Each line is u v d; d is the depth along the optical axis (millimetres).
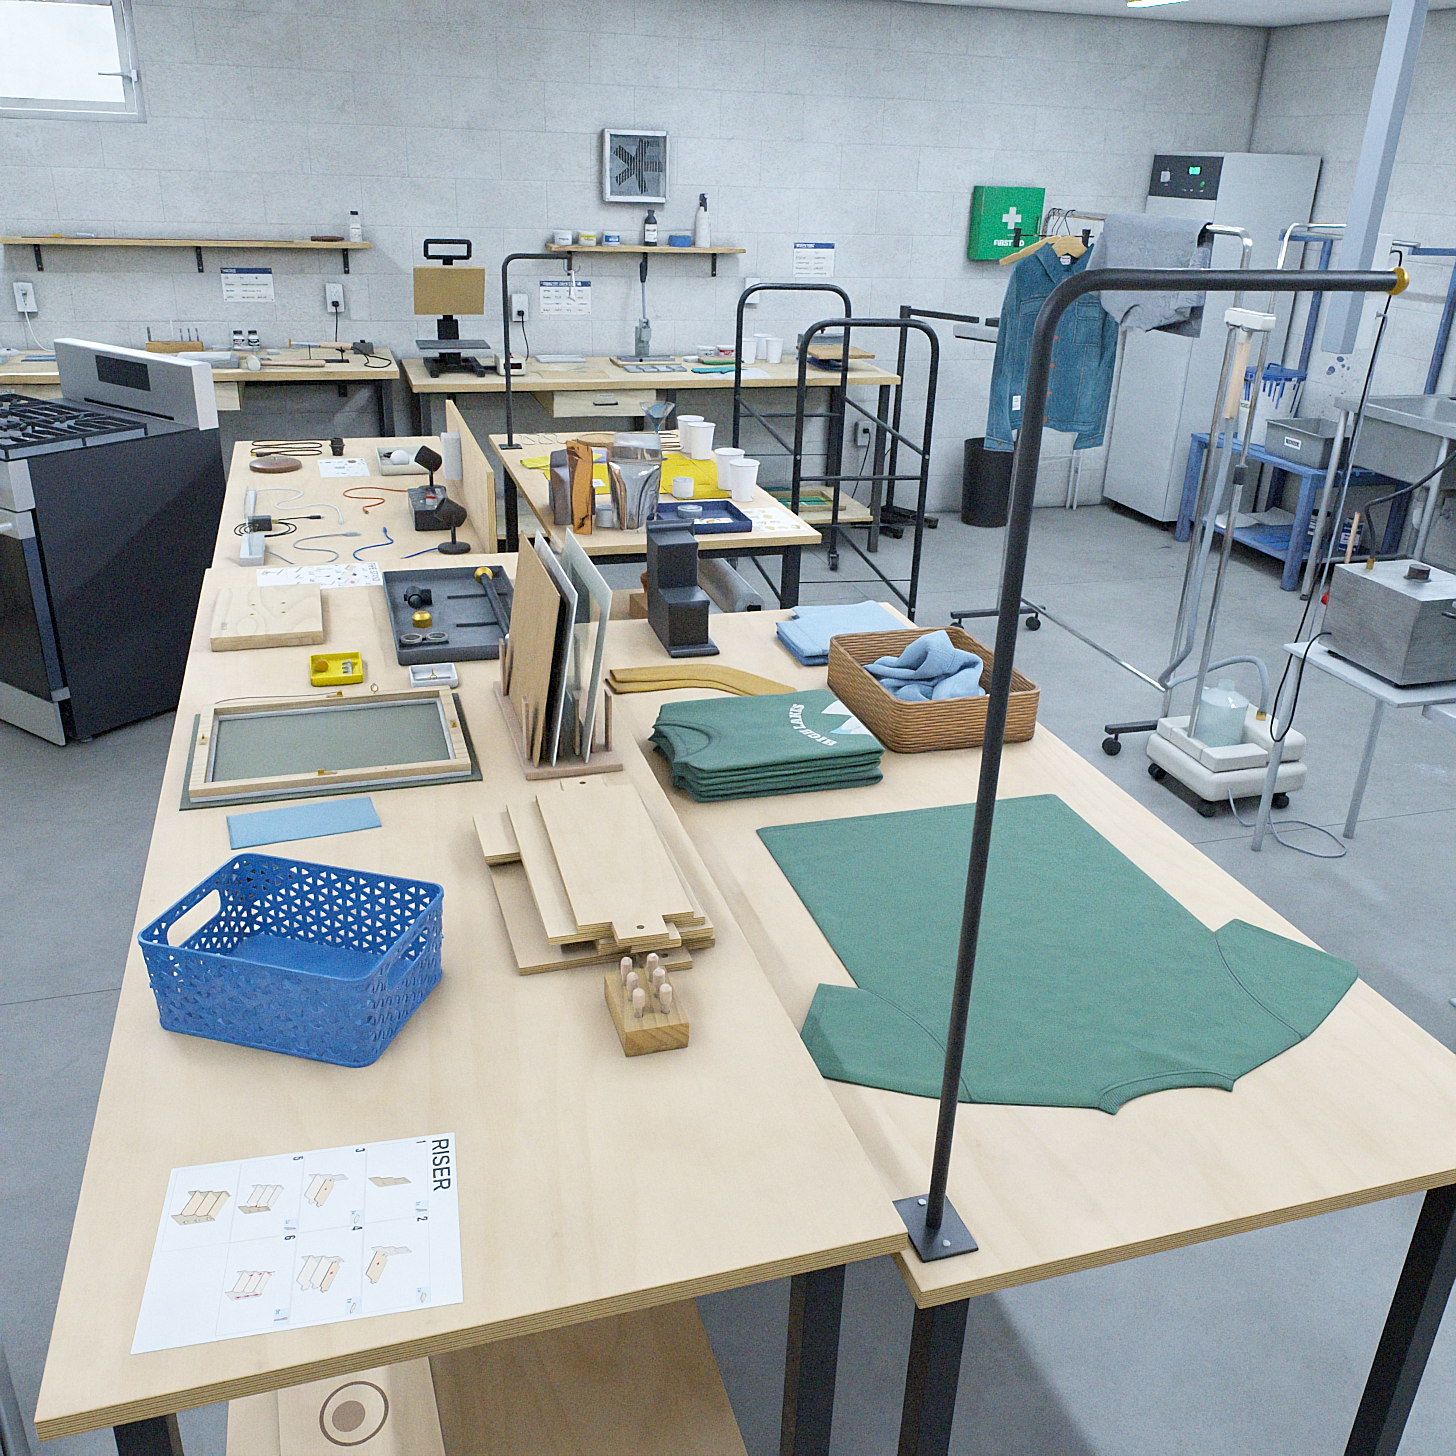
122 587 4102
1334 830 3881
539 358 6145
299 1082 1349
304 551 3185
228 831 1825
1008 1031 1591
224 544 3216
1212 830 3855
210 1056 1382
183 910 1453
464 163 5791
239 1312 1084
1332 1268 2337
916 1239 1281
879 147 6299
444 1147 1269
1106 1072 1523
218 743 2075
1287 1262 2346
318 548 3212
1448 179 5696
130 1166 1233
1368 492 6289
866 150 6287
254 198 5604
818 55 6052
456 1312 1092
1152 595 5922
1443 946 3320
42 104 5283
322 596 2759
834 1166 1264
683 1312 1833
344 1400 1675
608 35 5761
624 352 6323
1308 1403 2080
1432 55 5720
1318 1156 1416
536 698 2028
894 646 2638
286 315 5820
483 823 1796
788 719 2307
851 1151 1284
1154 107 6627
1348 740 4495
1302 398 6655
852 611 2931
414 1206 1198
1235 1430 2032
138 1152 1250
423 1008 1470
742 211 6227
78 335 5611
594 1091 1352
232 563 3078
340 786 1946
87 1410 999
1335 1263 2348
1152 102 6614
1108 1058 1548
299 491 3701
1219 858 3701
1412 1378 1626
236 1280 1114
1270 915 1867
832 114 6174
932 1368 1342
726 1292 2241
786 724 2290
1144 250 4168
